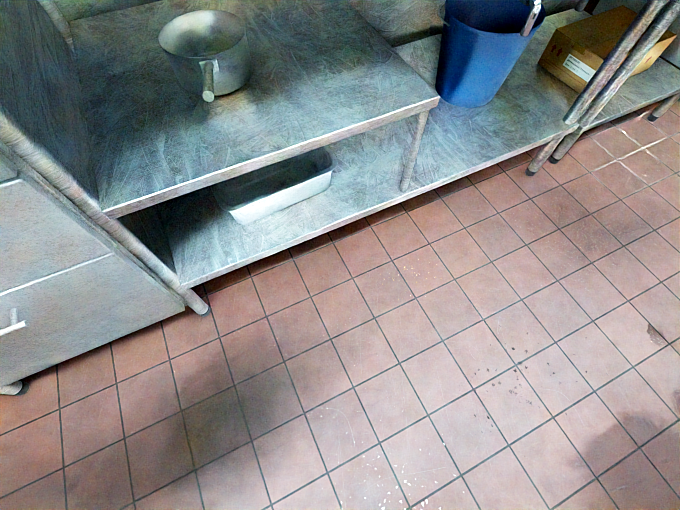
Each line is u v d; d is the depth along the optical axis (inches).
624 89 49.16
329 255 44.19
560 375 36.77
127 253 25.10
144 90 26.75
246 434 34.15
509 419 34.70
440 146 40.17
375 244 44.97
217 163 22.91
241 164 22.91
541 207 47.82
